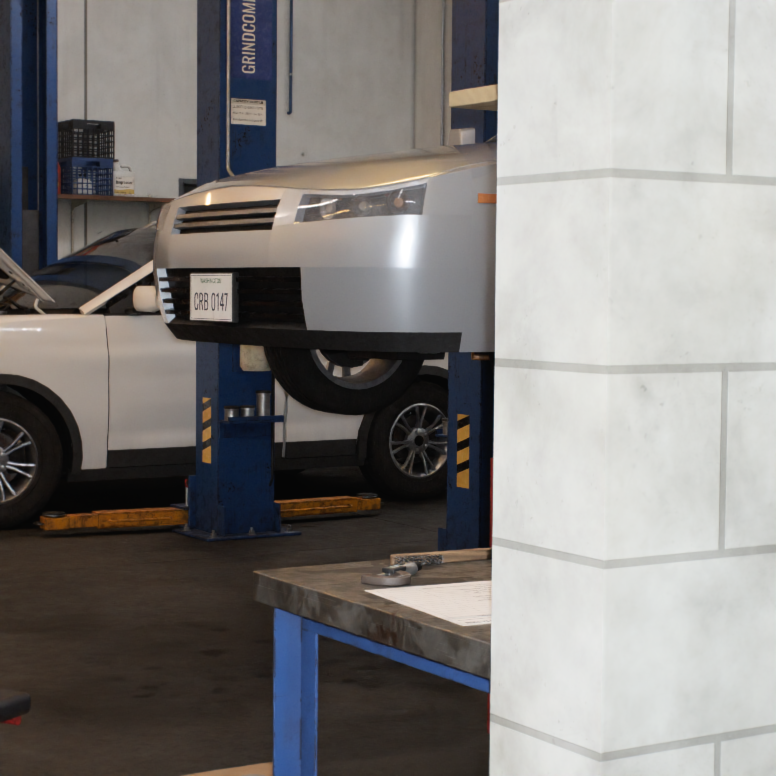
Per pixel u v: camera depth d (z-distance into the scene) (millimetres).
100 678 5839
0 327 9290
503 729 1990
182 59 13873
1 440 9383
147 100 13735
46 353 9408
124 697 5572
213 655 6219
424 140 14905
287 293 5372
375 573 2599
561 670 1896
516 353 1954
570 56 1860
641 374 1845
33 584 7658
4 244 11764
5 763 4792
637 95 1823
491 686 2009
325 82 14561
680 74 1852
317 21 14492
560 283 1883
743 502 1931
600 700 1840
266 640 6492
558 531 1895
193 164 13970
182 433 9893
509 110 1956
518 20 1938
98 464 9630
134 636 6543
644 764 1875
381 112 14860
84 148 13448
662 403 1862
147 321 9764
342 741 5057
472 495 8105
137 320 9732
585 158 1842
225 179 6025
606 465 1827
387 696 5620
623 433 1836
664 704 1885
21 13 11622
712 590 1913
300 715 2623
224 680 5826
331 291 5236
